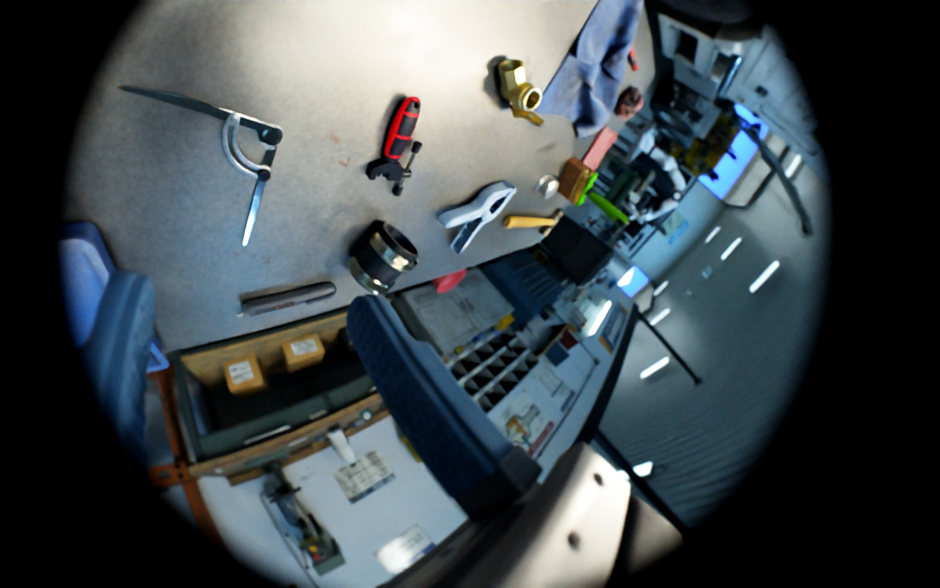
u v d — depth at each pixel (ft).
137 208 0.432
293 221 0.877
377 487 4.547
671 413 13.917
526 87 0.916
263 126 0.575
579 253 9.475
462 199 1.491
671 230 47.547
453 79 0.866
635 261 54.863
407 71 0.742
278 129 0.609
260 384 4.215
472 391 7.236
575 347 11.576
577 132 1.769
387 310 0.284
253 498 3.078
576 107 1.506
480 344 8.414
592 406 8.957
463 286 9.229
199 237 0.640
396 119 0.810
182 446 2.549
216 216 0.647
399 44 0.655
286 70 0.523
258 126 0.565
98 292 0.400
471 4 0.662
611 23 1.063
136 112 0.312
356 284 1.433
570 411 8.422
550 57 1.047
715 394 11.014
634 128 6.409
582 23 0.970
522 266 11.644
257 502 3.052
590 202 17.783
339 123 0.736
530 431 7.291
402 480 4.919
